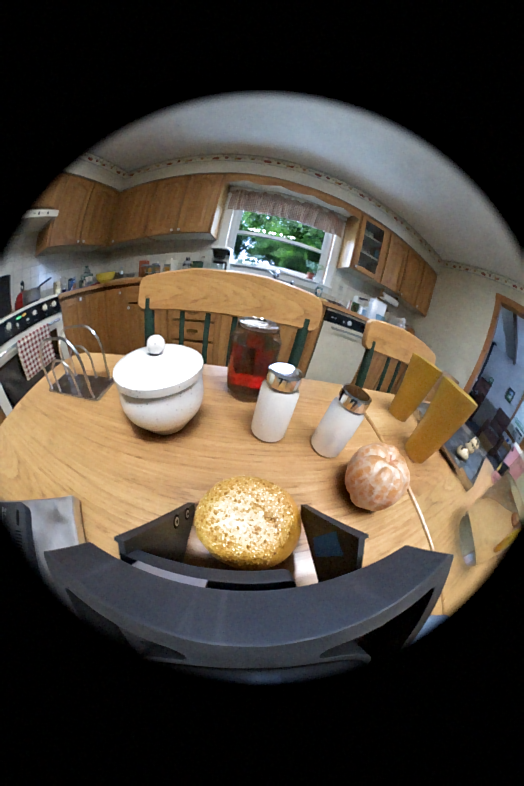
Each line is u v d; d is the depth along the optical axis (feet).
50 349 1.542
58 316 1.642
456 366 3.704
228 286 0.909
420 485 0.449
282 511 0.285
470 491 0.334
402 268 4.012
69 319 2.134
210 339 4.647
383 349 1.154
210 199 2.795
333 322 4.540
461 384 3.443
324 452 0.543
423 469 0.526
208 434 0.548
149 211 2.604
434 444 0.472
